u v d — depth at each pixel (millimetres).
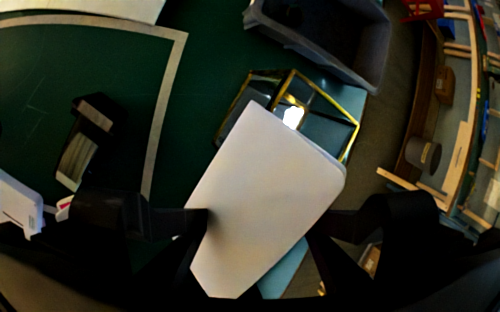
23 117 179
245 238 102
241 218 105
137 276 74
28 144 191
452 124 1399
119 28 198
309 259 1601
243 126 113
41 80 178
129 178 256
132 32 206
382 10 229
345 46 295
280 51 269
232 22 239
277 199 95
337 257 83
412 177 1620
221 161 119
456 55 1253
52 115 198
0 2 76
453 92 1312
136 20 196
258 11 186
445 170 1439
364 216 58
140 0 188
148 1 192
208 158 282
